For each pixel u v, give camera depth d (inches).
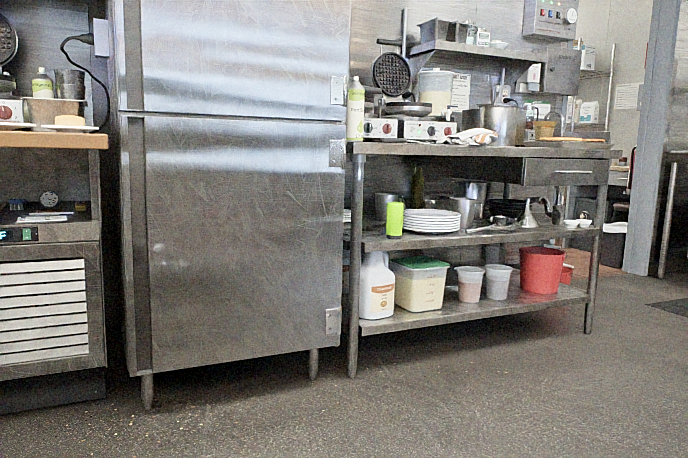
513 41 115.79
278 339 69.07
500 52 102.13
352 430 63.67
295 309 69.43
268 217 65.85
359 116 73.21
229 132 62.14
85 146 52.74
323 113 66.80
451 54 109.48
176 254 61.72
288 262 67.98
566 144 88.48
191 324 63.80
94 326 63.82
